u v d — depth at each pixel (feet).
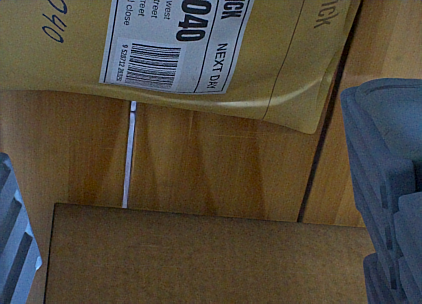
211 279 2.085
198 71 1.796
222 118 2.043
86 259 2.072
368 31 1.895
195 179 2.167
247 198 2.217
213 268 2.112
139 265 2.084
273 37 1.799
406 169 0.333
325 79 1.972
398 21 1.880
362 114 0.383
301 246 2.211
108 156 2.106
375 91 0.391
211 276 2.092
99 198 2.198
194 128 2.059
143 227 2.177
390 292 0.417
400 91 0.387
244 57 1.819
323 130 2.121
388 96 0.384
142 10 1.688
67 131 2.050
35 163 2.112
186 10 1.691
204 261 2.124
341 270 2.170
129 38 1.714
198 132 2.068
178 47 1.737
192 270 2.097
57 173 2.137
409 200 0.308
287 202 2.233
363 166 0.374
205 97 1.912
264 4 1.726
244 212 2.250
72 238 2.113
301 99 1.980
